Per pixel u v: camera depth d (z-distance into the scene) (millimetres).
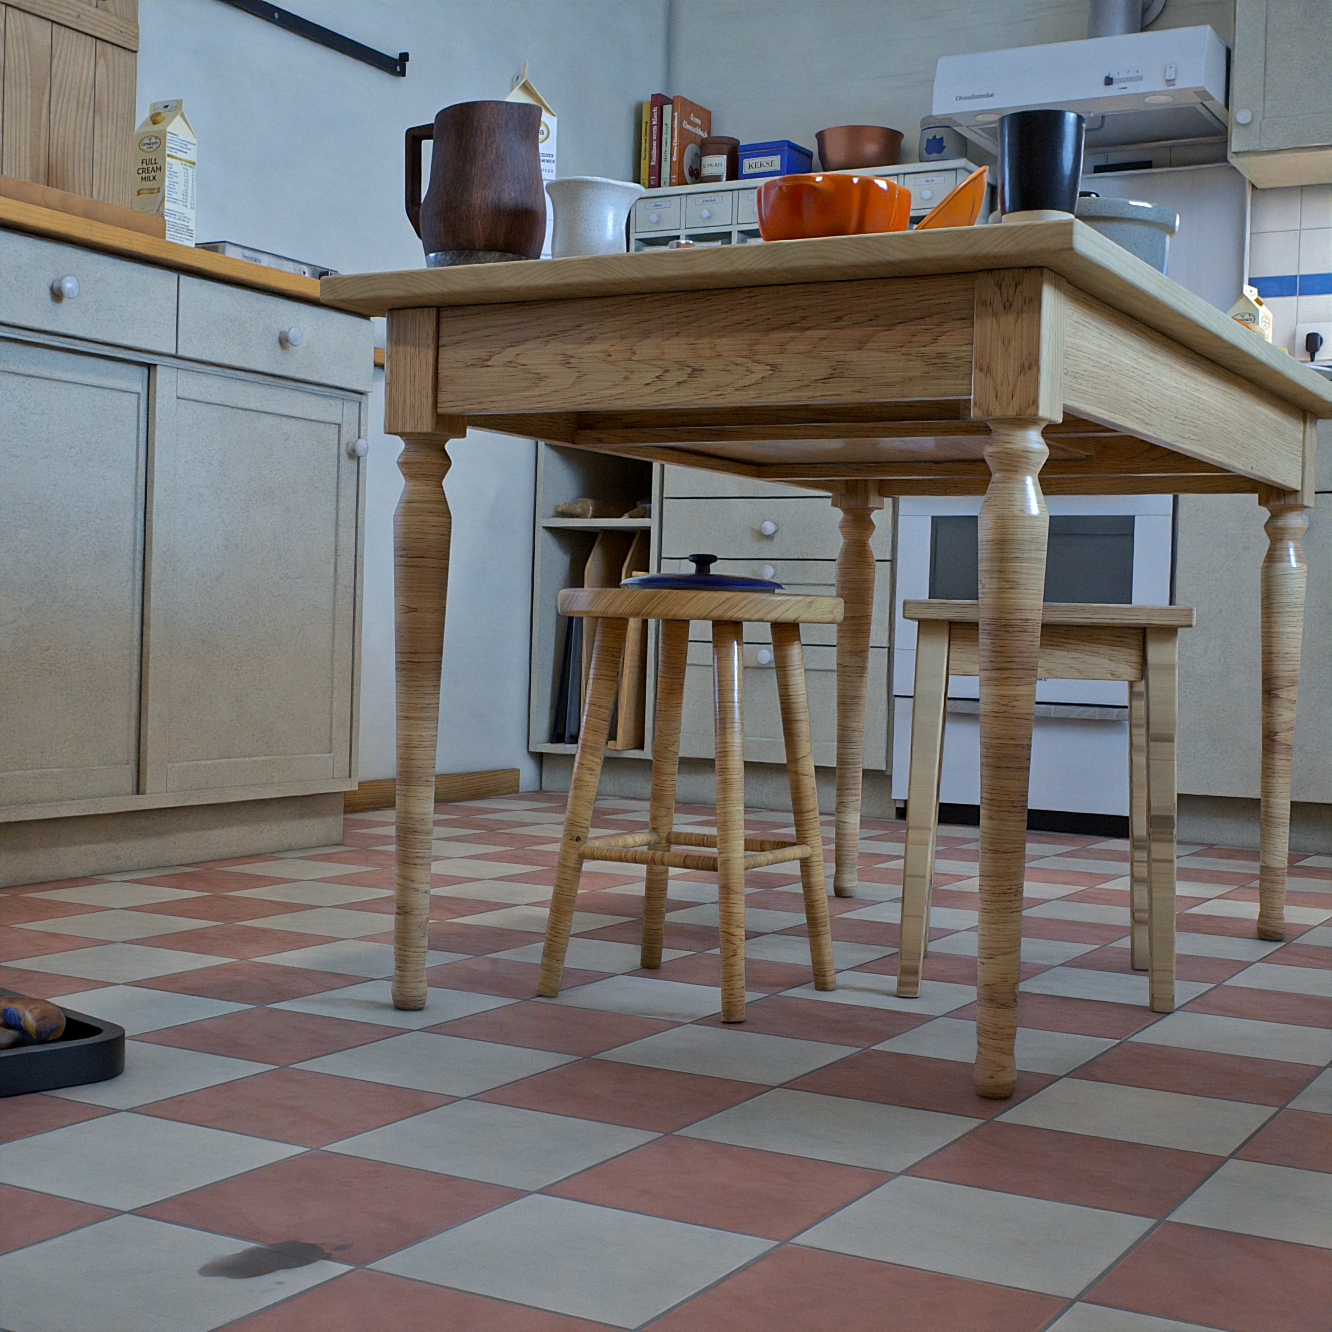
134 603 3076
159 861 3147
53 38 3356
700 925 2706
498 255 1988
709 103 5189
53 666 2940
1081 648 2196
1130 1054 1947
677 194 4987
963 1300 1211
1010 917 1733
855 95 4984
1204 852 3848
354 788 3529
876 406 2151
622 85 5050
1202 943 2681
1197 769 3965
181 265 3061
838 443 2429
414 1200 1385
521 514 4710
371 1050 1862
